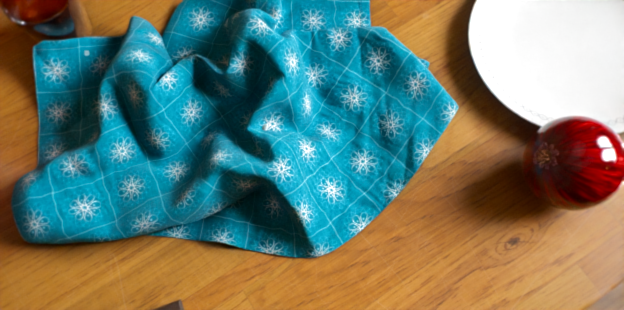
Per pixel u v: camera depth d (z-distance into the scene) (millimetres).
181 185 506
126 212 497
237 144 509
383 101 539
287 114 512
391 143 528
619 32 564
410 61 533
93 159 500
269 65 497
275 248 503
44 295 496
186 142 530
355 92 542
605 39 561
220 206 500
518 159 529
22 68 575
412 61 532
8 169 538
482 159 530
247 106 536
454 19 583
